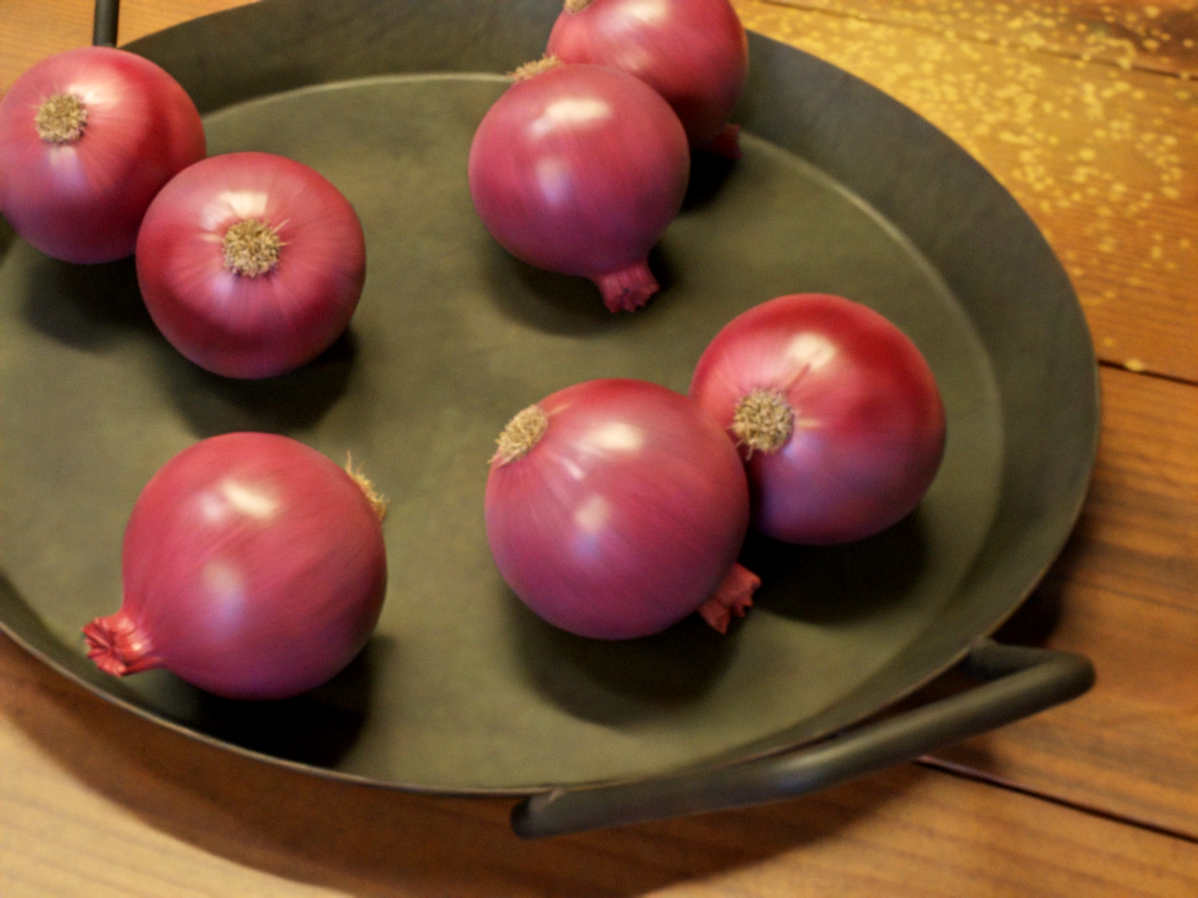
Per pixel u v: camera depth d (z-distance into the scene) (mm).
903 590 626
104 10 810
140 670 569
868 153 774
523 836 541
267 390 701
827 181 783
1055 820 564
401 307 733
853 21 872
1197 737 584
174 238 668
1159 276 740
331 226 671
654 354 711
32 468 675
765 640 612
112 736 593
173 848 564
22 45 874
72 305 738
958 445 673
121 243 711
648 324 723
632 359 709
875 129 774
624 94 705
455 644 613
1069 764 578
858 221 765
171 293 669
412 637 616
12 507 661
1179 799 568
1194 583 628
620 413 580
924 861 555
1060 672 474
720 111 759
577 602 578
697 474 572
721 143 788
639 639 613
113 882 556
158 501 571
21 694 606
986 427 679
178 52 822
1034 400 671
